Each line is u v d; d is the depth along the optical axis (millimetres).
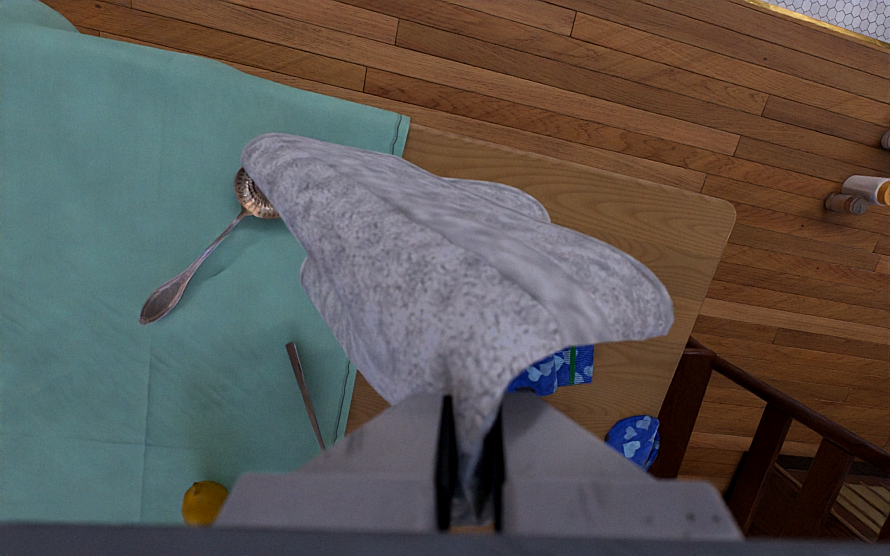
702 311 1458
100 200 424
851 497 1477
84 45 388
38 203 417
